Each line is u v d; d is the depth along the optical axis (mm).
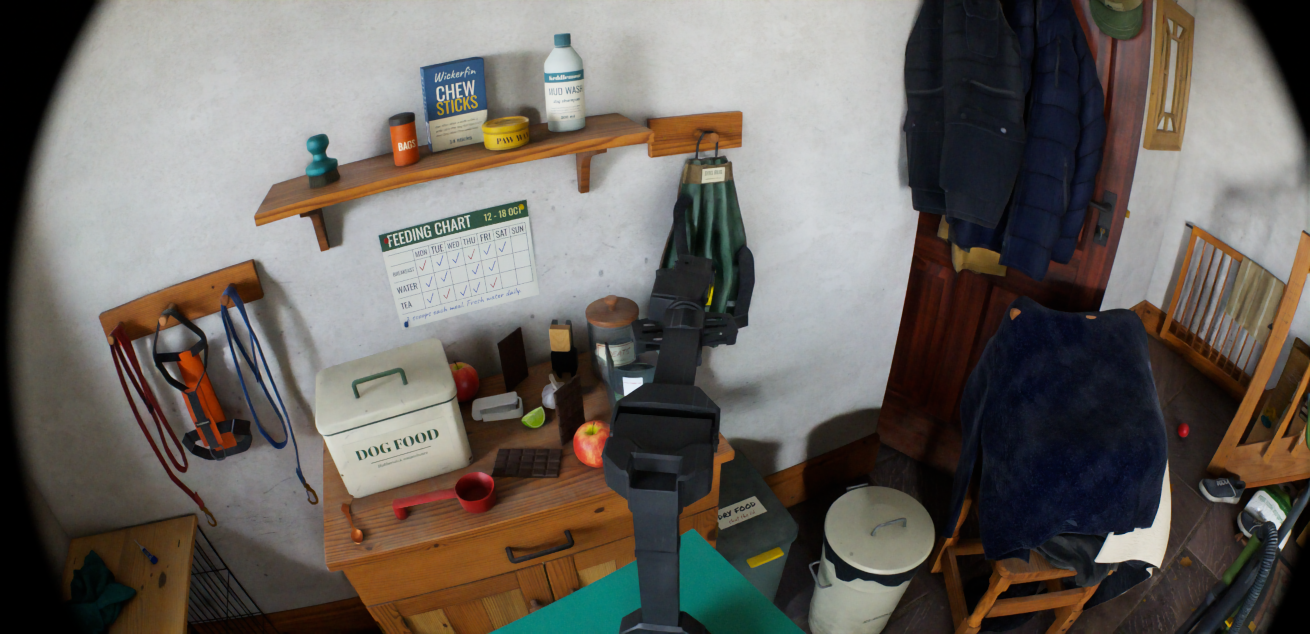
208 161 825
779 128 1313
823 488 2065
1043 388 1234
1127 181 1252
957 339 1868
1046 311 1288
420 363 1026
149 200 787
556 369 1262
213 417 1005
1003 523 1212
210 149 816
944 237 1701
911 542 1325
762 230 1434
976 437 1375
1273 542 651
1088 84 1082
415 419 956
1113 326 1243
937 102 1281
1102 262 1400
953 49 1123
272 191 870
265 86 819
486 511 968
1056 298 1555
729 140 1258
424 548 908
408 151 888
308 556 1328
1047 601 1308
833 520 1412
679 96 1181
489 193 1120
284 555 1293
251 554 1244
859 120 1391
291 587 1349
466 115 954
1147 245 2588
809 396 1807
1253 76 1696
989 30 1051
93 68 589
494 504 982
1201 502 1767
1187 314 2612
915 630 1567
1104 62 1165
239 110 813
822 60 1266
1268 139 1745
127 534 990
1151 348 2780
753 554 1381
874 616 1411
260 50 780
